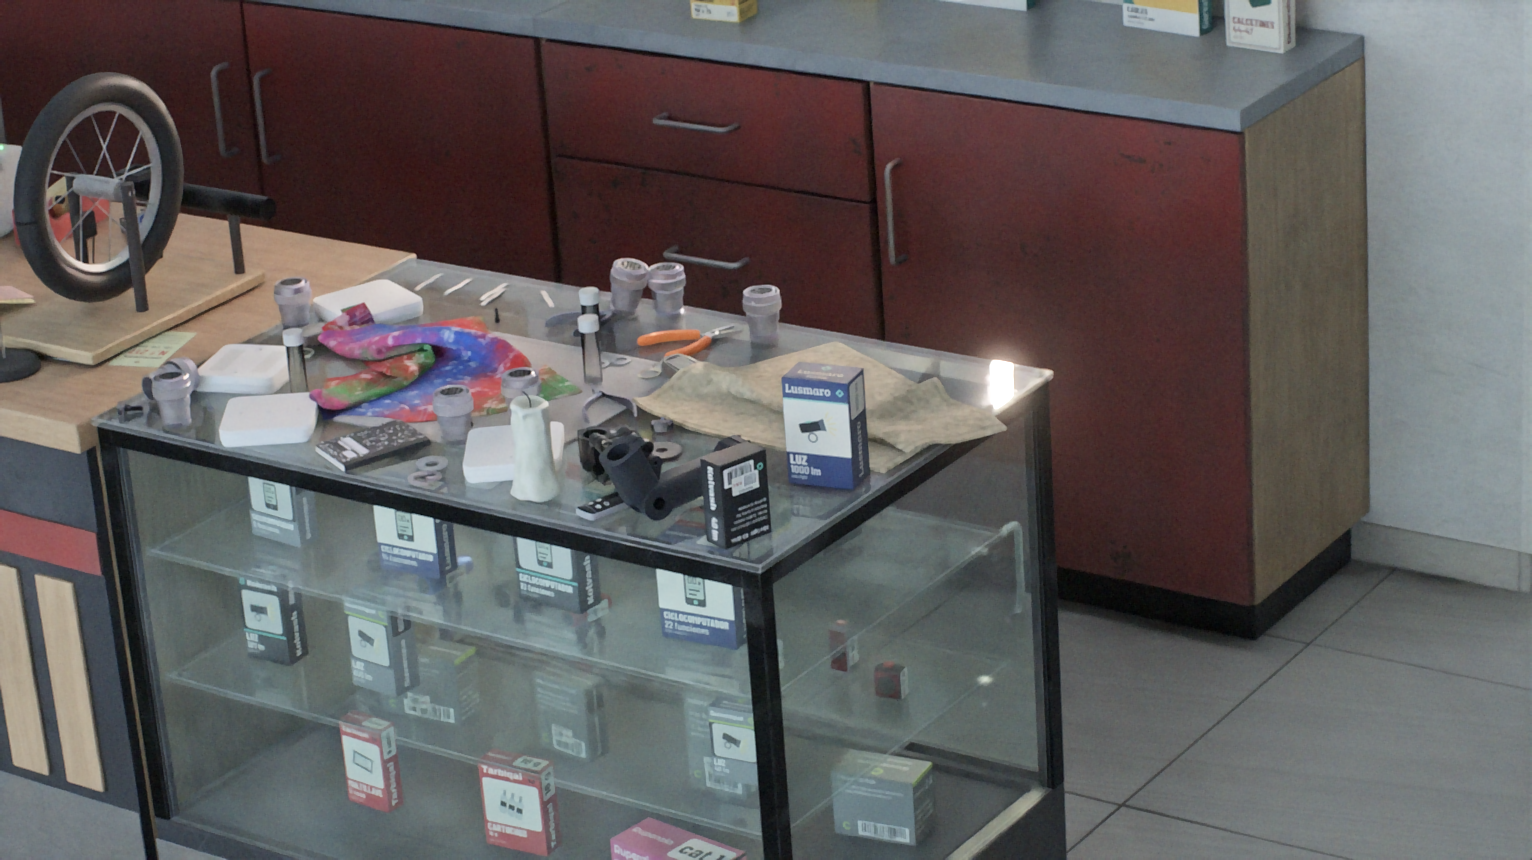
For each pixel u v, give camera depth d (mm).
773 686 4237
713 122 6167
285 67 6662
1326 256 5922
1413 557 6194
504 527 4370
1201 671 5926
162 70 6839
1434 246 5976
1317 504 6044
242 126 6773
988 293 5976
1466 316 5987
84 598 4843
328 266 5164
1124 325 5852
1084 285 5867
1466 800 5473
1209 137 5644
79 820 5008
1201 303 5757
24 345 4921
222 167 6838
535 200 6441
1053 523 4708
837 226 6099
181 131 6866
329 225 6737
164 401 4639
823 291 6162
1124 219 5782
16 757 5030
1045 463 4666
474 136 6468
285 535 4765
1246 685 5870
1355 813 5463
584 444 4429
